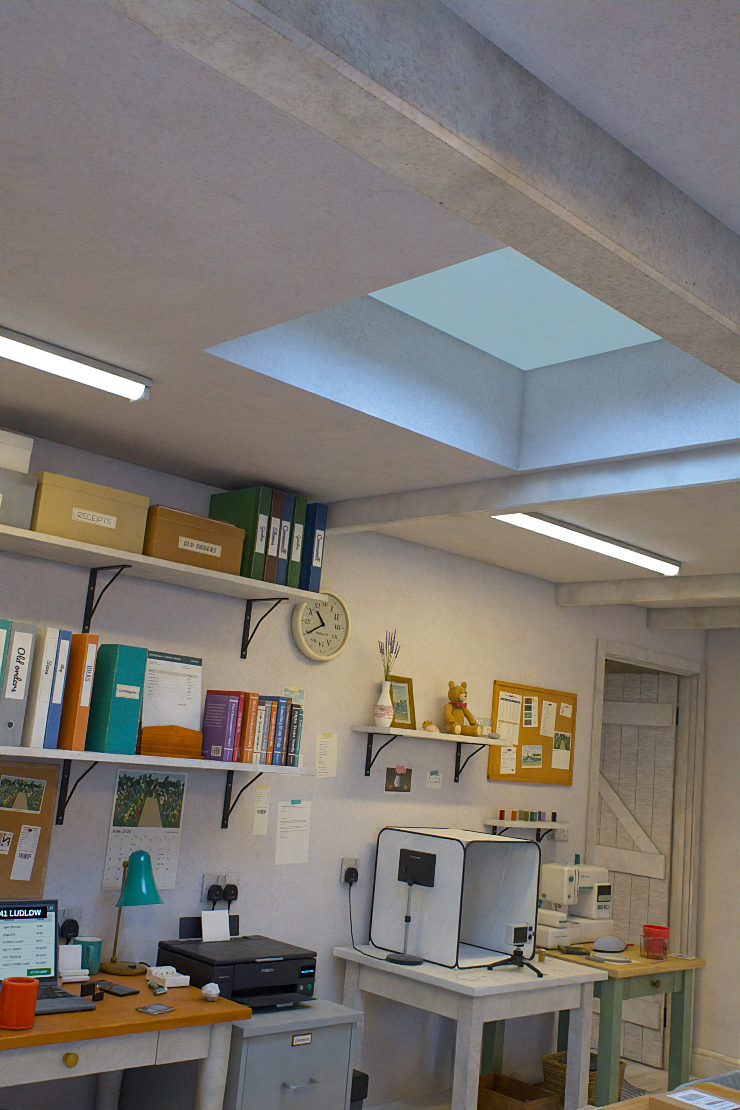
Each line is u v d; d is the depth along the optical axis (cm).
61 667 292.6
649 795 580.1
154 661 326.4
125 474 343.8
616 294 156.0
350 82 112.1
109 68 139.1
